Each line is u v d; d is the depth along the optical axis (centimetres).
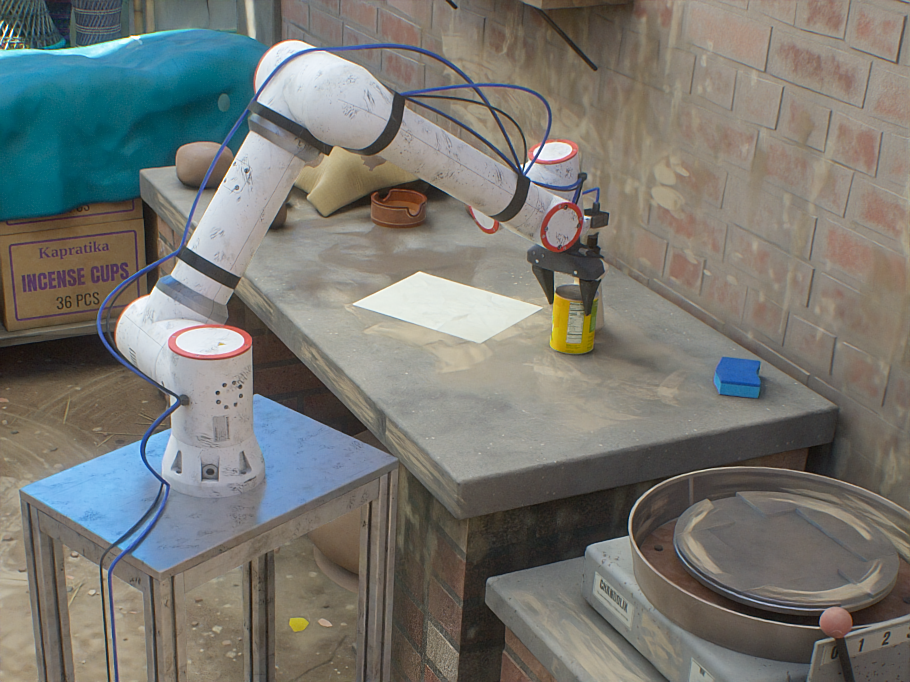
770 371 257.3
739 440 239.9
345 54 404.8
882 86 227.4
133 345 218.8
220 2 599.8
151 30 571.4
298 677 306.5
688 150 274.5
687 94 271.7
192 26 601.6
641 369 256.2
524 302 280.8
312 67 208.1
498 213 223.9
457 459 225.7
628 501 238.6
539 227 227.8
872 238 235.6
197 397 207.5
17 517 358.6
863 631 185.4
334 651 314.9
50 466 381.2
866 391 243.1
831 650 184.2
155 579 197.5
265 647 264.6
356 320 271.1
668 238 285.3
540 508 231.4
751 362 253.5
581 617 218.2
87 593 331.0
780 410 244.0
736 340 271.6
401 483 246.9
